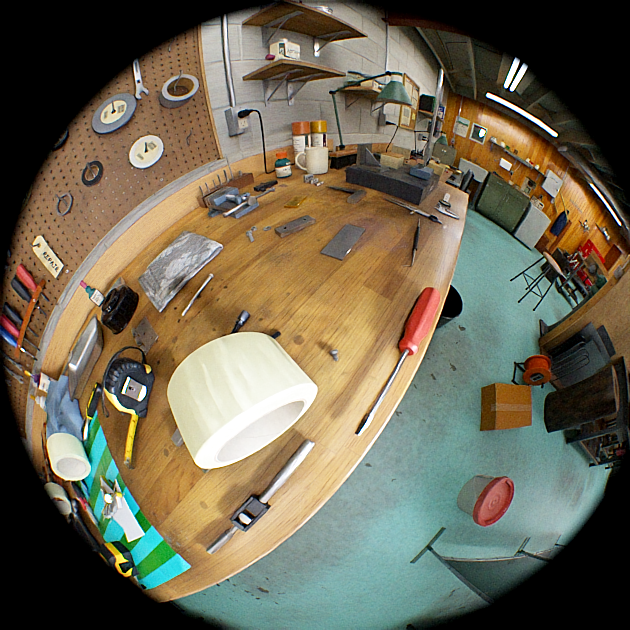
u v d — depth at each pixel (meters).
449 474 0.722
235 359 0.093
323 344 0.205
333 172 0.511
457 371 1.050
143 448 0.128
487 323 1.226
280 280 0.252
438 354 1.118
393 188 0.387
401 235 0.307
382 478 0.766
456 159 2.138
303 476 0.137
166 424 0.151
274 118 0.398
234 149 0.402
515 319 1.241
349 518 0.644
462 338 1.168
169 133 0.186
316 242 0.293
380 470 0.792
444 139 0.959
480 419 0.869
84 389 0.144
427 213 0.365
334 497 0.720
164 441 0.140
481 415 0.873
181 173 0.312
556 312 1.288
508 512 0.403
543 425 0.704
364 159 0.393
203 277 0.264
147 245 0.359
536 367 0.748
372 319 0.219
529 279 1.558
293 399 0.104
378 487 0.739
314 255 0.276
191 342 0.206
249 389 0.083
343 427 0.162
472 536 0.396
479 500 0.440
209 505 0.109
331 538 0.569
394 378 0.170
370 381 0.184
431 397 0.982
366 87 0.352
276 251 0.284
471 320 1.243
